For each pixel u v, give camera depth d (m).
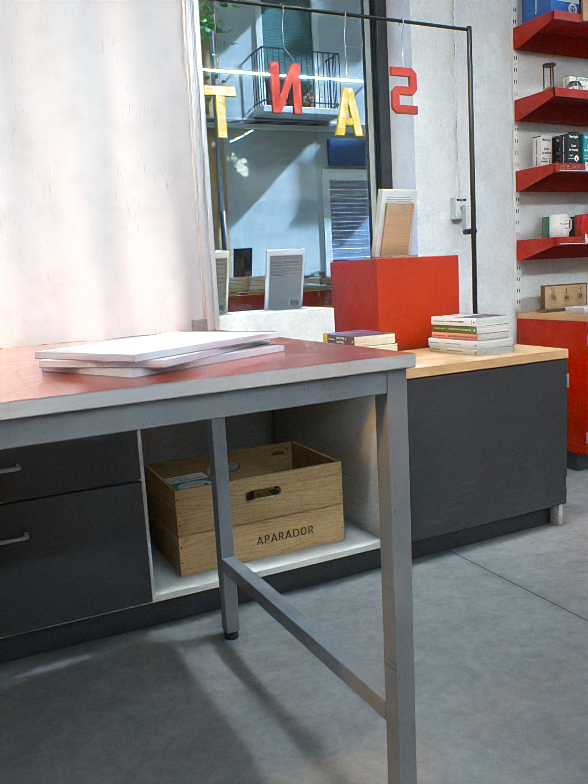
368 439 2.124
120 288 1.614
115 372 0.929
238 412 0.911
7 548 1.633
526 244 3.138
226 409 0.903
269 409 0.931
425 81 2.908
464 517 2.207
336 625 1.821
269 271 2.473
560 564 2.108
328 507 2.099
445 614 1.846
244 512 1.983
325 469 2.079
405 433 1.035
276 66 2.201
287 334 2.442
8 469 1.580
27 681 1.627
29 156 1.497
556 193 3.278
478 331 2.256
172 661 1.687
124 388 0.832
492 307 3.193
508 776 1.239
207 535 1.944
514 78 3.085
